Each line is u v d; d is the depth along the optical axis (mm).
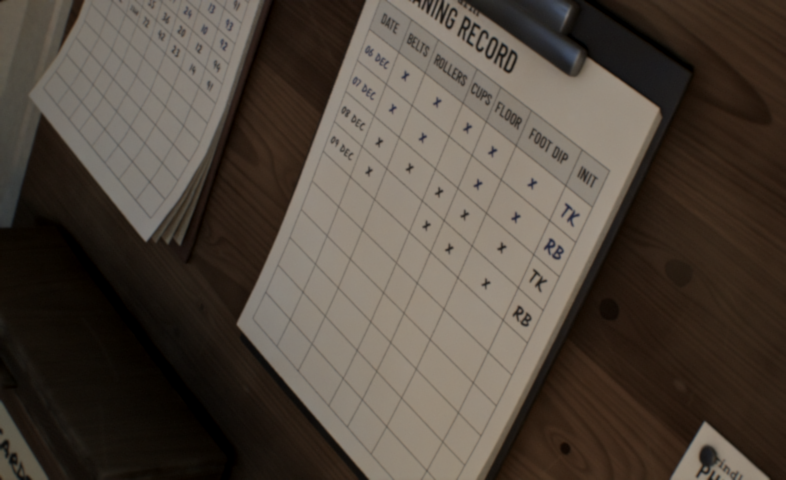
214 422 918
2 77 1245
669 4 624
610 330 655
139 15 965
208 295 920
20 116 1214
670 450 628
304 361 809
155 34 948
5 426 925
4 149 1249
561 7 647
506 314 688
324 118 798
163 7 939
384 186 758
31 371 890
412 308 742
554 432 684
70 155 1070
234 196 895
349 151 781
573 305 658
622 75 631
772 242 584
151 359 951
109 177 953
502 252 690
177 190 908
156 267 971
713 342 609
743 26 593
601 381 660
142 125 948
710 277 610
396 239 751
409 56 740
